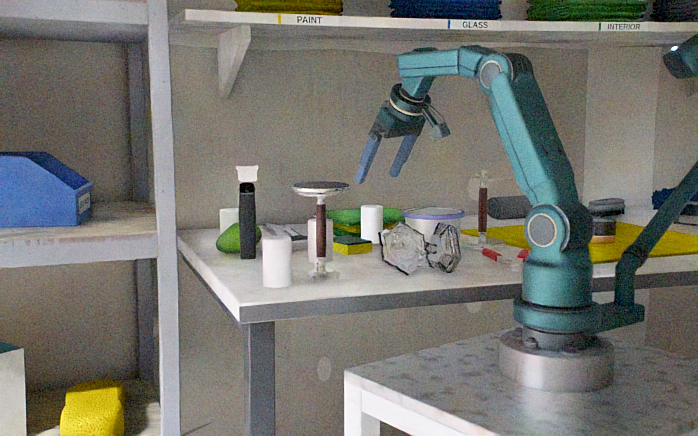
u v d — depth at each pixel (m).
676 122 2.232
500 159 2.075
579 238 1.077
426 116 1.331
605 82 2.143
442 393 1.052
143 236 1.356
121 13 1.300
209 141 1.827
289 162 1.894
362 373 1.127
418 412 1.030
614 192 2.199
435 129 1.315
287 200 1.904
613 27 1.777
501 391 1.062
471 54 1.152
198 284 1.862
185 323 1.865
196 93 1.803
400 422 1.061
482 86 1.144
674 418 0.986
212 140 1.828
